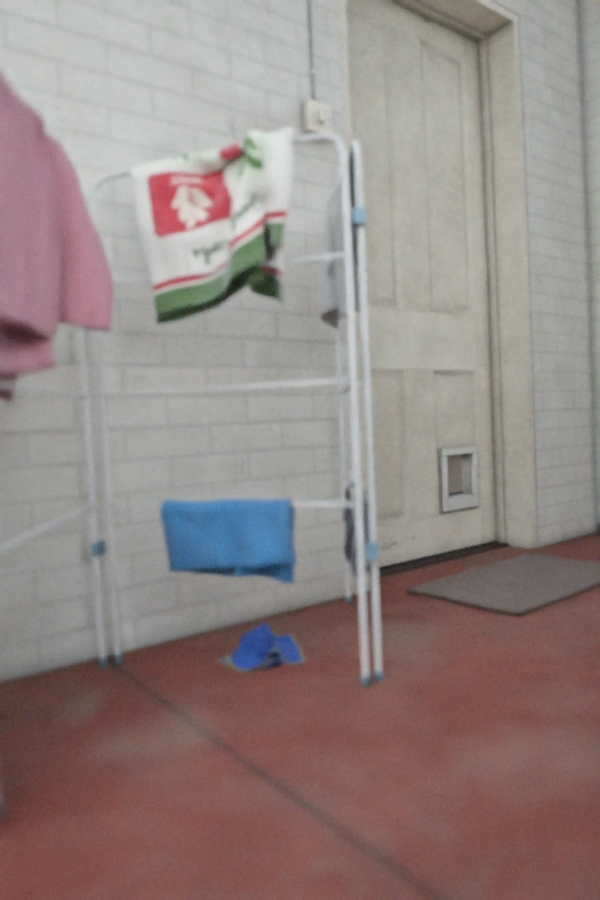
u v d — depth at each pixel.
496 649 1.460
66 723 1.180
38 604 1.435
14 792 0.954
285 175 1.255
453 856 0.774
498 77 2.499
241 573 1.365
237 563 1.364
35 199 1.101
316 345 1.884
